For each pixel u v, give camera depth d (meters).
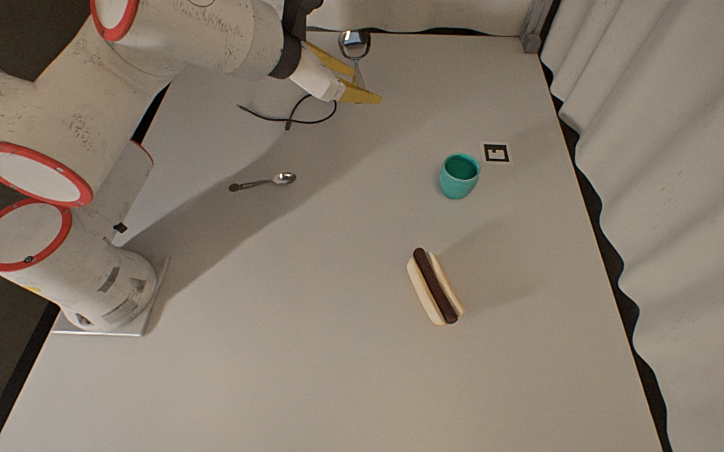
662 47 0.615
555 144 0.903
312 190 0.827
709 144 0.536
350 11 1.095
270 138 0.908
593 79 0.830
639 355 0.710
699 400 0.545
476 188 0.832
